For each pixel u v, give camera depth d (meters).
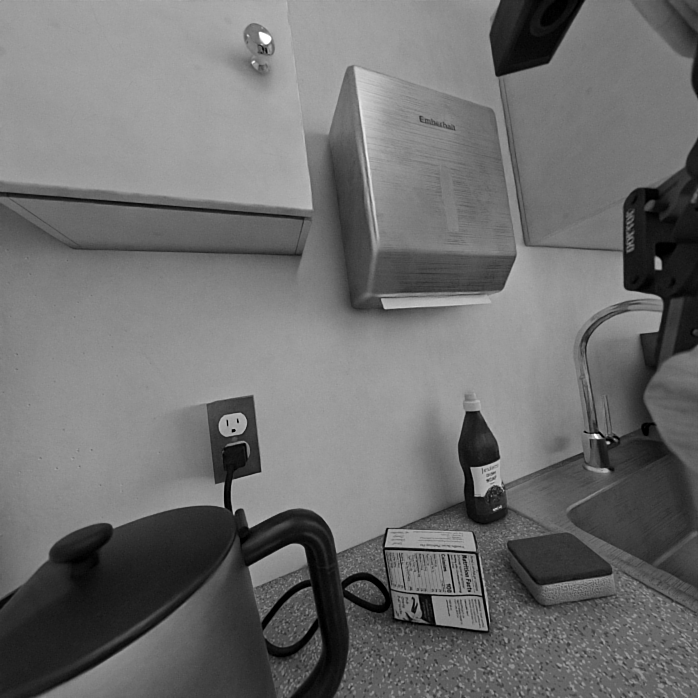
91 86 0.253
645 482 0.541
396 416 0.486
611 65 0.468
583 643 0.256
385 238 0.359
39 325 0.320
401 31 0.567
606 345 0.746
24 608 0.119
